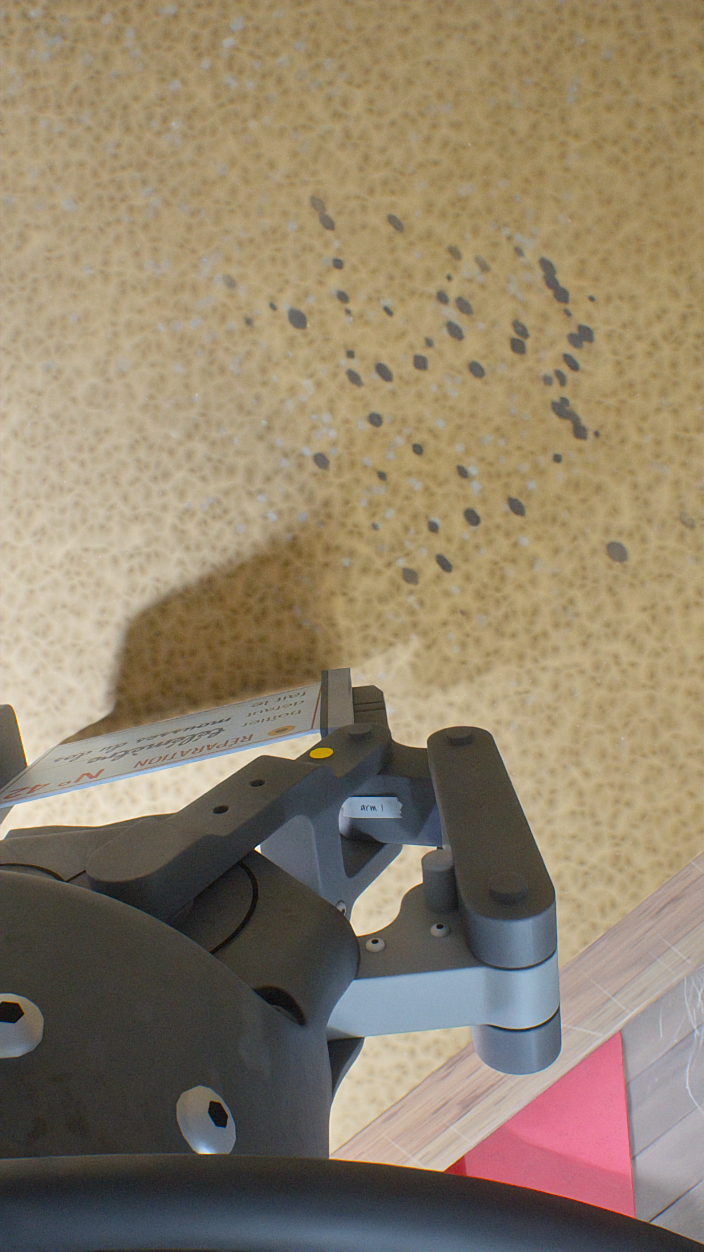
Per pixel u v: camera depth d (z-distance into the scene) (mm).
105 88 225
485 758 152
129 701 229
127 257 226
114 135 225
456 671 226
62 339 227
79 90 226
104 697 230
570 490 224
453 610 226
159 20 224
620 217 221
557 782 226
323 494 226
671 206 221
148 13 224
